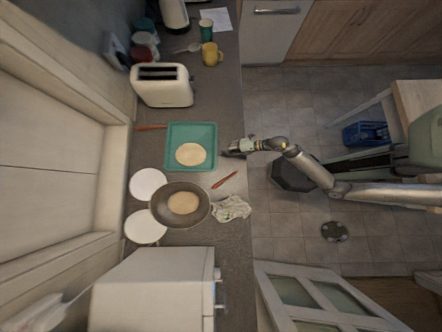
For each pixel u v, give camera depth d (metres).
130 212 0.721
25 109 0.432
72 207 0.565
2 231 0.380
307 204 1.599
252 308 0.641
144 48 0.761
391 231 1.542
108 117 0.662
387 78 1.895
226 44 0.911
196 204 0.677
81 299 0.479
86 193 0.627
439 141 0.456
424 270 1.470
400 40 1.569
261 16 1.314
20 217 0.415
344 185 0.560
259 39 1.521
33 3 0.371
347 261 1.490
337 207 1.592
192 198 0.676
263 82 1.895
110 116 0.652
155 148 0.784
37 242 0.453
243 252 0.684
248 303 0.644
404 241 1.522
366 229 1.547
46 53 0.398
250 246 0.689
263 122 1.788
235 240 0.694
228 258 0.679
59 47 0.431
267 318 0.980
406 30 1.467
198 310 0.411
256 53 1.682
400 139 1.055
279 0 1.203
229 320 0.633
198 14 0.958
